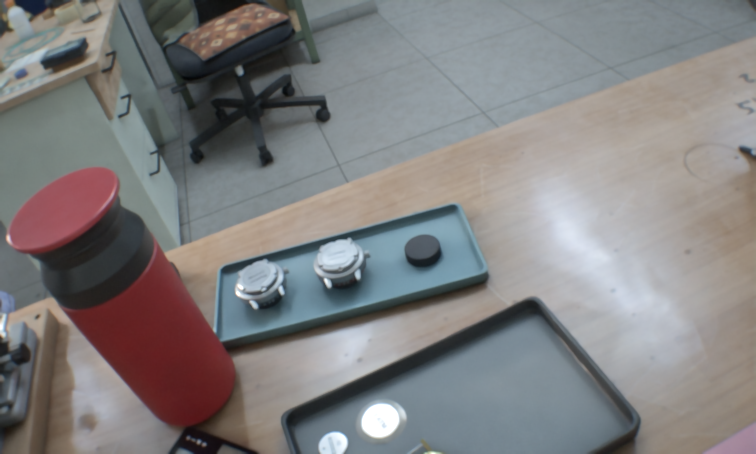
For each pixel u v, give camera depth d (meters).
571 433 0.336
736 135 0.509
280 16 2.114
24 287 2.058
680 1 2.635
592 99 0.605
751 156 0.483
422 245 0.476
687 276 0.406
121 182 1.694
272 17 2.112
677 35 2.386
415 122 2.283
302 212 0.567
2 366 0.422
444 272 0.461
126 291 0.318
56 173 1.608
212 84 3.026
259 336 0.448
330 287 0.454
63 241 0.283
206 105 2.845
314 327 0.454
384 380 0.396
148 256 0.331
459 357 0.398
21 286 2.064
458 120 2.228
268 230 0.558
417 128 2.248
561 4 2.853
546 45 2.544
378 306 0.446
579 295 0.418
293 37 2.147
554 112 0.601
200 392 0.384
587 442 0.329
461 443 0.349
